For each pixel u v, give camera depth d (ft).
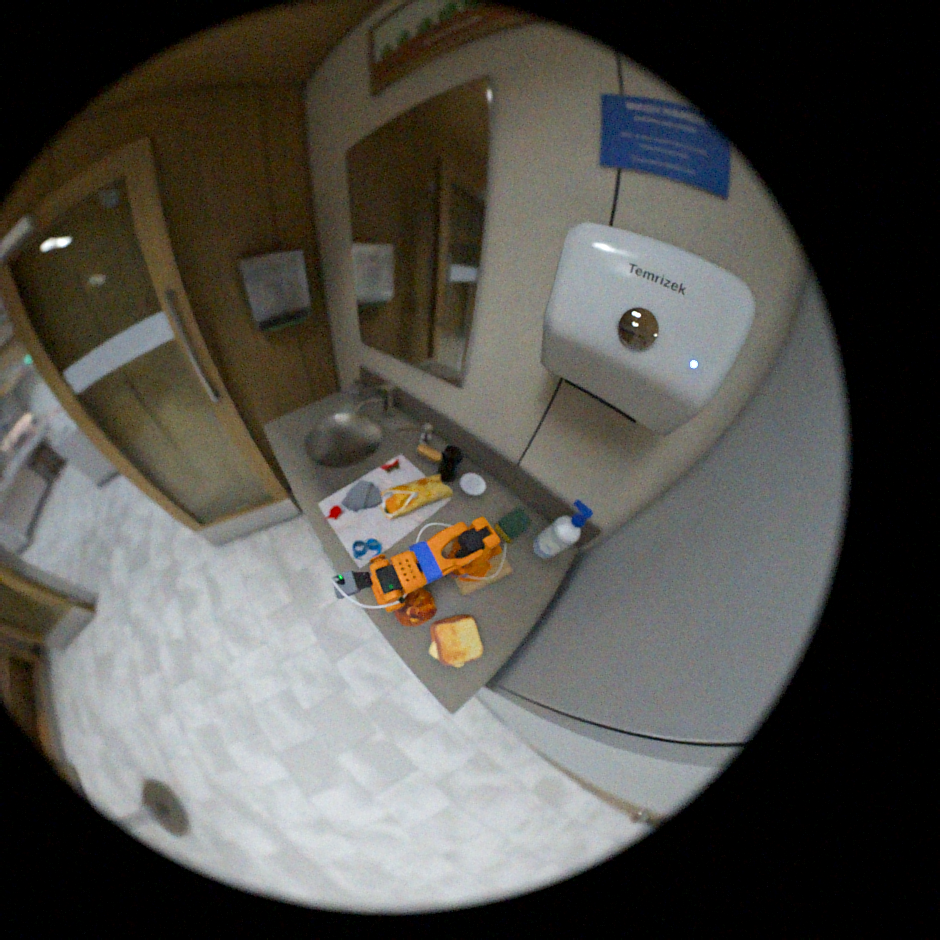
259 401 3.748
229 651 2.789
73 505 4.564
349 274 2.515
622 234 0.361
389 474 2.309
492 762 1.426
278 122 0.955
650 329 0.433
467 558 0.908
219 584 3.742
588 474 1.343
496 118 0.416
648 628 0.394
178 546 4.246
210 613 3.257
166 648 2.466
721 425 0.443
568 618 0.991
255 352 3.193
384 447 2.603
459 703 0.903
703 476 0.520
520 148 0.508
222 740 1.481
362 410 3.149
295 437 2.785
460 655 1.055
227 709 1.964
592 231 0.435
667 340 0.399
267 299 2.508
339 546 1.774
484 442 2.152
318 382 4.350
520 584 1.453
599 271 0.492
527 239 0.910
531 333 1.271
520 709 0.632
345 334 3.437
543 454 1.642
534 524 1.814
